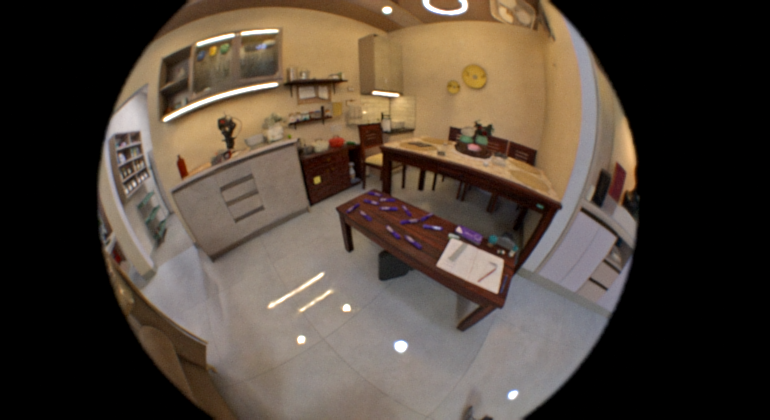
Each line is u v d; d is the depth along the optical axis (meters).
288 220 1.727
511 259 0.631
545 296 0.639
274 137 1.400
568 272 0.506
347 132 2.340
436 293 0.967
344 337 0.740
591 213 0.339
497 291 0.502
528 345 0.392
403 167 2.130
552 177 0.775
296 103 1.630
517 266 0.848
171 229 1.414
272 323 0.759
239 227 1.265
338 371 0.543
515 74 1.064
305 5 0.861
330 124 2.086
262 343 0.614
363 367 0.572
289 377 0.457
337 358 0.617
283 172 1.449
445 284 0.675
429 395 0.366
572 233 0.489
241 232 1.293
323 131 2.056
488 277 0.576
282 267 1.185
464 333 0.671
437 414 0.229
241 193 1.200
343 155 1.999
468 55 1.373
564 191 0.530
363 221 0.999
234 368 0.372
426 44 1.664
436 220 0.975
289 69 1.263
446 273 0.644
